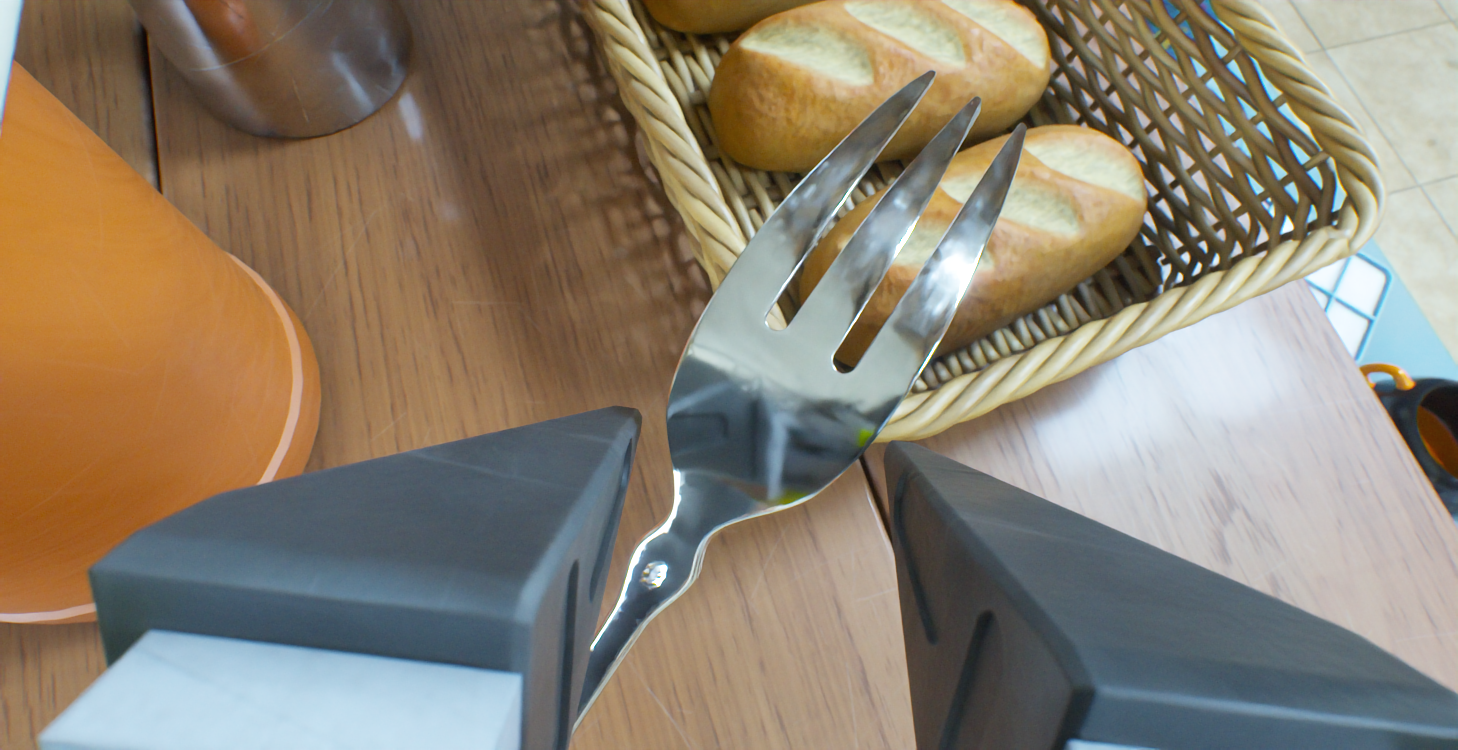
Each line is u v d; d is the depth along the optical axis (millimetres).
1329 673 52
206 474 209
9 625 235
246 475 226
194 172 294
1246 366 305
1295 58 252
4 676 231
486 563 52
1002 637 60
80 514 177
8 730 226
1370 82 1410
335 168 300
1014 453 283
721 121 292
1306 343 311
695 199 215
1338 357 310
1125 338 210
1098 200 259
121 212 170
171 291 184
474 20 331
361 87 296
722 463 97
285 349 245
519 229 298
